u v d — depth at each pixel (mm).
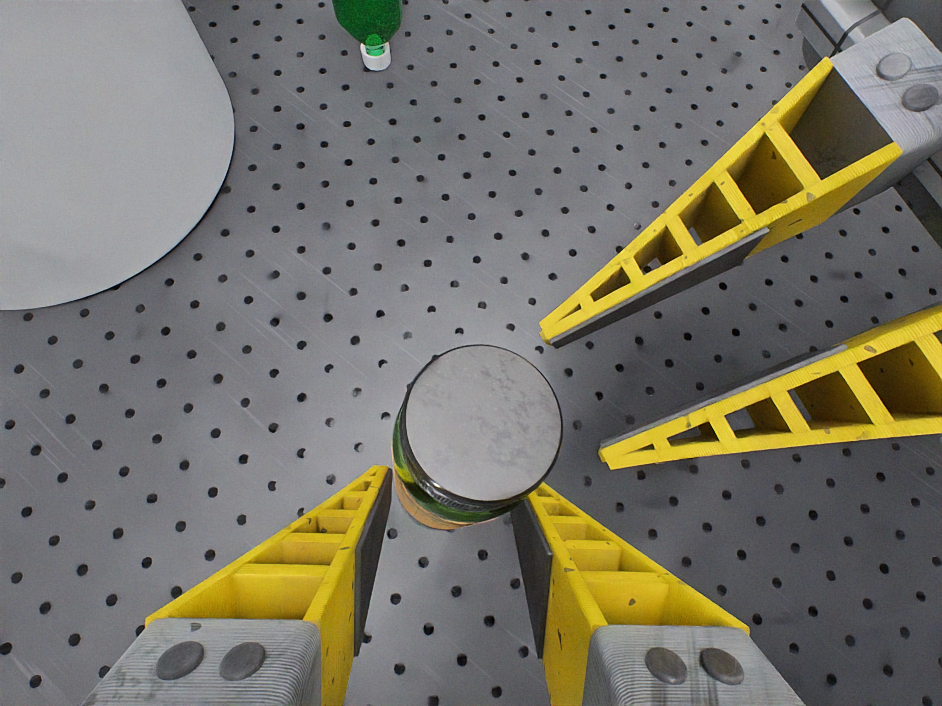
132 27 222
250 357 295
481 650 255
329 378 294
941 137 70
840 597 272
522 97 364
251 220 322
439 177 339
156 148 258
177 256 312
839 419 79
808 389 85
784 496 287
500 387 82
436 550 268
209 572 260
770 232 83
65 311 298
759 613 267
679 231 82
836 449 297
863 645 265
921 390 71
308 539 75
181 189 288
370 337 303
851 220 346
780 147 76
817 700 256
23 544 259
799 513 284
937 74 69
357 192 332
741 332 316
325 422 287
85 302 300
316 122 348
